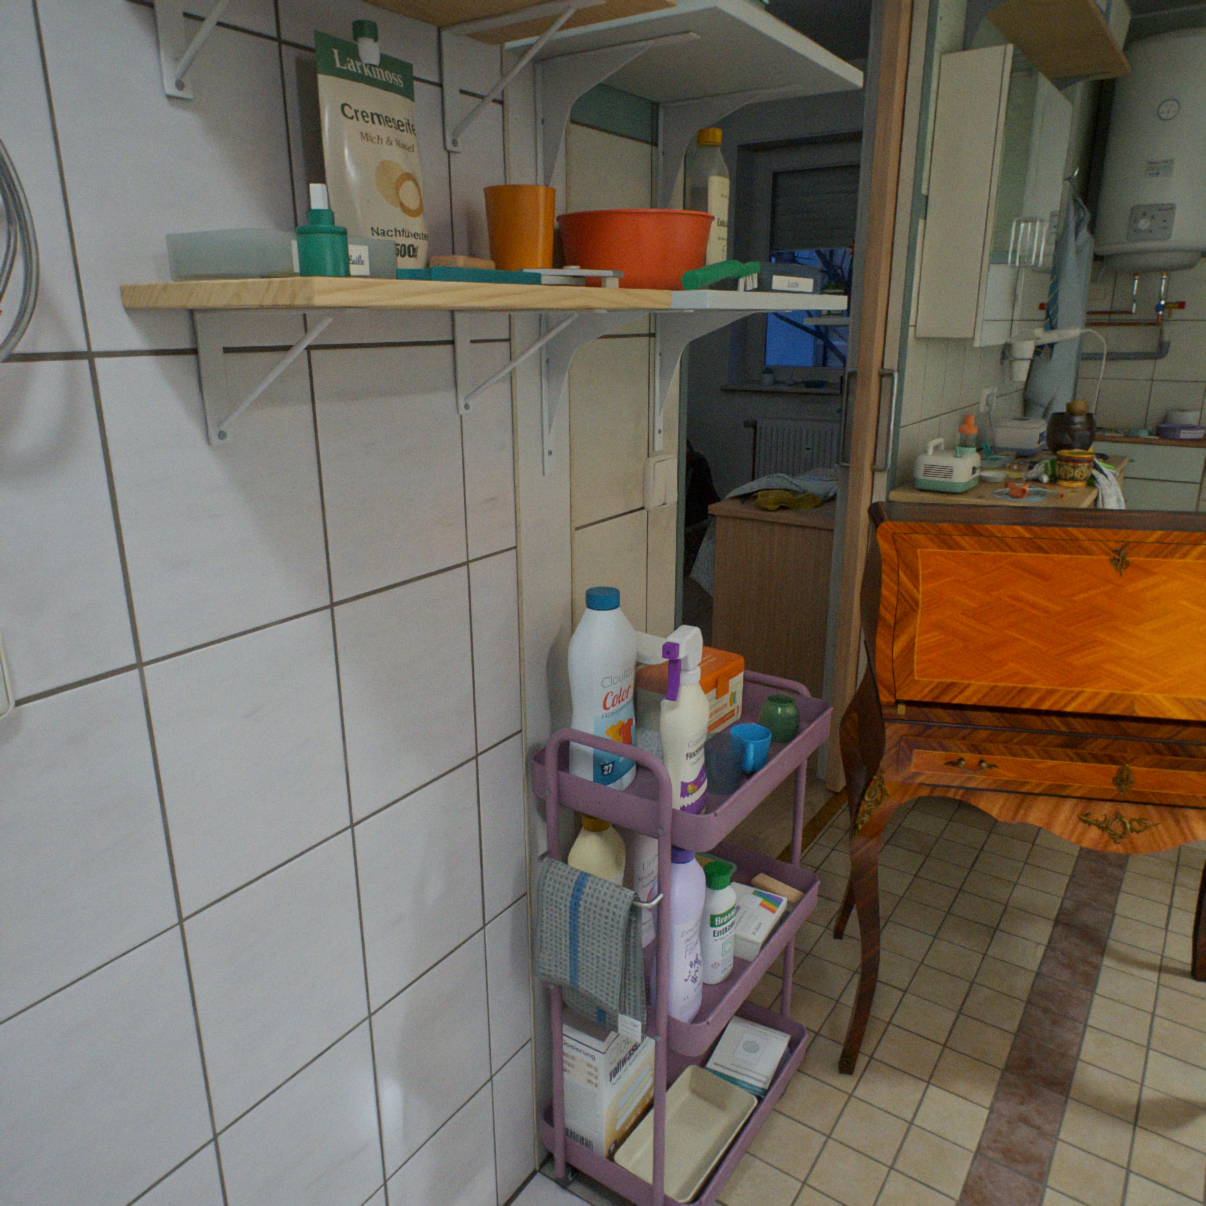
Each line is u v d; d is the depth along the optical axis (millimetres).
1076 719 1391
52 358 683
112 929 796
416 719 1067
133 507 750
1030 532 1506
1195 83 3387
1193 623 1406
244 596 850
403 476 988
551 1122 1437
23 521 683
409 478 996
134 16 690
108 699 759
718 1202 1413
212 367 780
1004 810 1445
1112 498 2400
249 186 788
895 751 1460
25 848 723
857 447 2333
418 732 1074
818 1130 1537
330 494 912
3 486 668
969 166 2198
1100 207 3739
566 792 1197
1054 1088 1618
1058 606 1448
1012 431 2916
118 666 762
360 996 1066
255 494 842
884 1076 1644
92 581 733
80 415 705
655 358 1360
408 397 976
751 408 5170
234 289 632
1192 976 1889
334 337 886
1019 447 2917
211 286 646
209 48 740
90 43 668
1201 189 3485
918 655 1448
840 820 2477
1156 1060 1677
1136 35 3805
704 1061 1569
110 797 775
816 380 5055
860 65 4424
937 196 2253
